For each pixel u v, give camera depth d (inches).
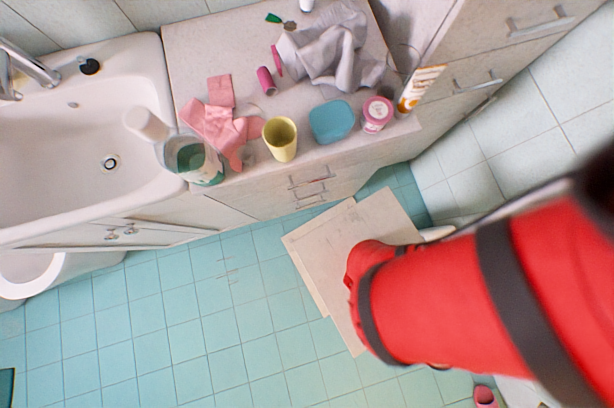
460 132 36.16
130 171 24.71
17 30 19.22
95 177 24.61
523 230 4.68
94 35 21.20
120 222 22.71
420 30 18.15
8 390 44.83
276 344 46.45
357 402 44.27
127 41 21.60
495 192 32.88
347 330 21.86
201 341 46.67
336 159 22.49
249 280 49.02
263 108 20.05
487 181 33.71
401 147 39.64
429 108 27.41
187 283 48.99
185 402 44.49
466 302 5.81
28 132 23.40
